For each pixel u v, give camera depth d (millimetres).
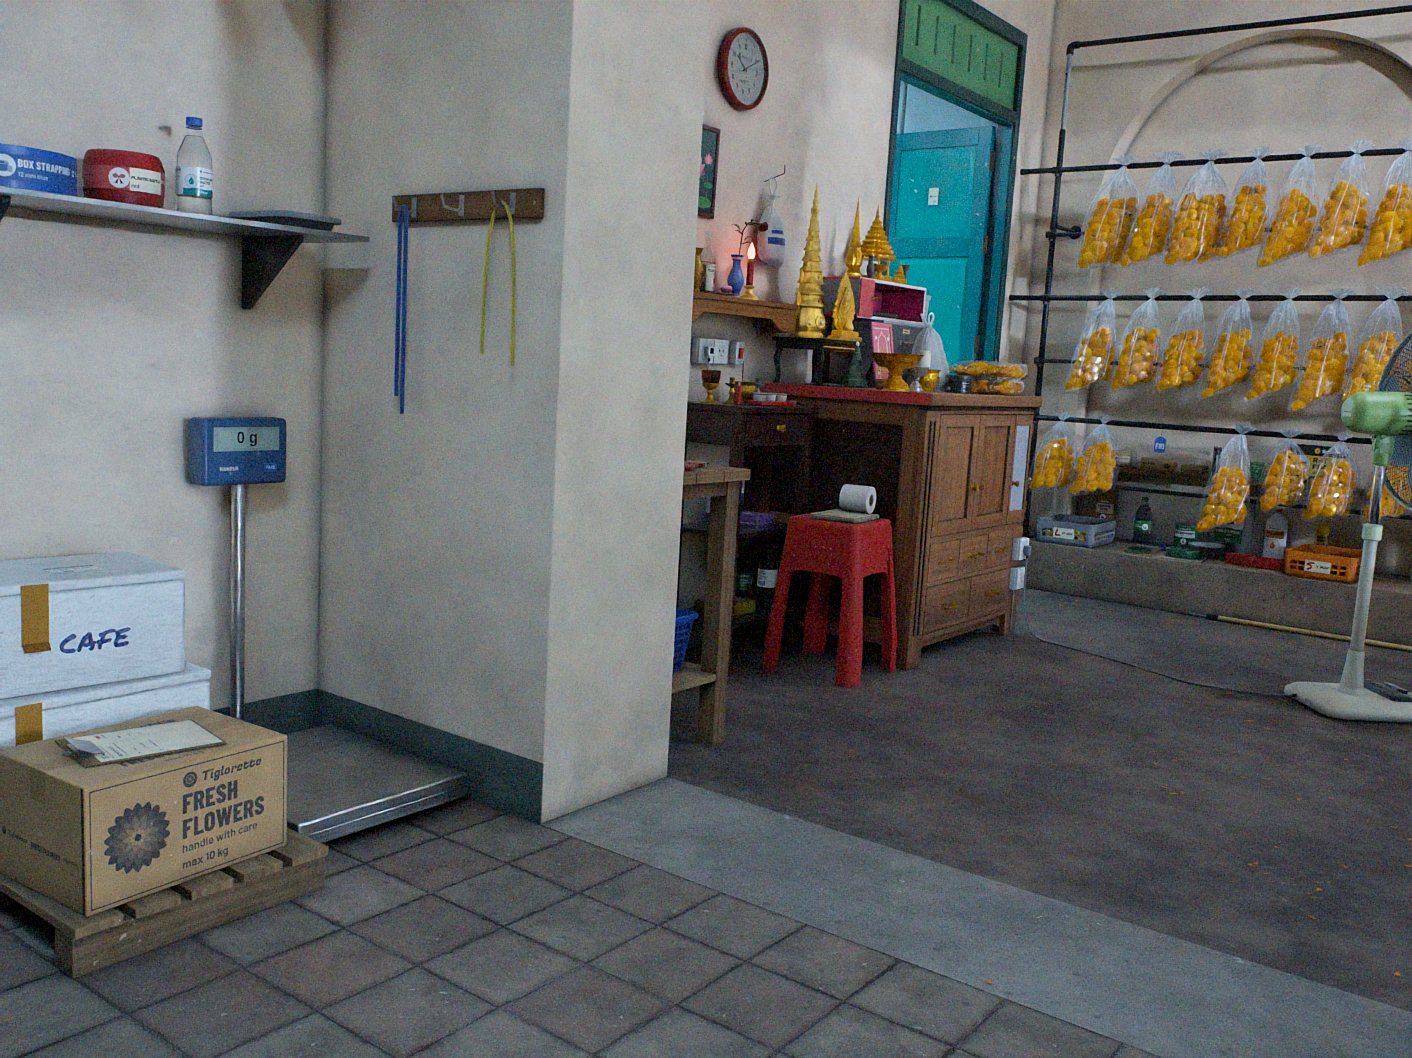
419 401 2880
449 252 2780
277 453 2924
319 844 2348
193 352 2817
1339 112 5710
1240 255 6015
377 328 2952
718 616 3325
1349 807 3162
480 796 2852
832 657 4480
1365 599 4103
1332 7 5554
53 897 2056
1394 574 5714
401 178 2859
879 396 4300
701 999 2030
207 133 2777
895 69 5122
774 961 2173
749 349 4556
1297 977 2224
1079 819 2964
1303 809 3127
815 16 4619
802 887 2488
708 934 2261
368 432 3002
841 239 4965
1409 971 2272
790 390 4521
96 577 2348
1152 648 4943
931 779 3195
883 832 2810
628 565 2869
